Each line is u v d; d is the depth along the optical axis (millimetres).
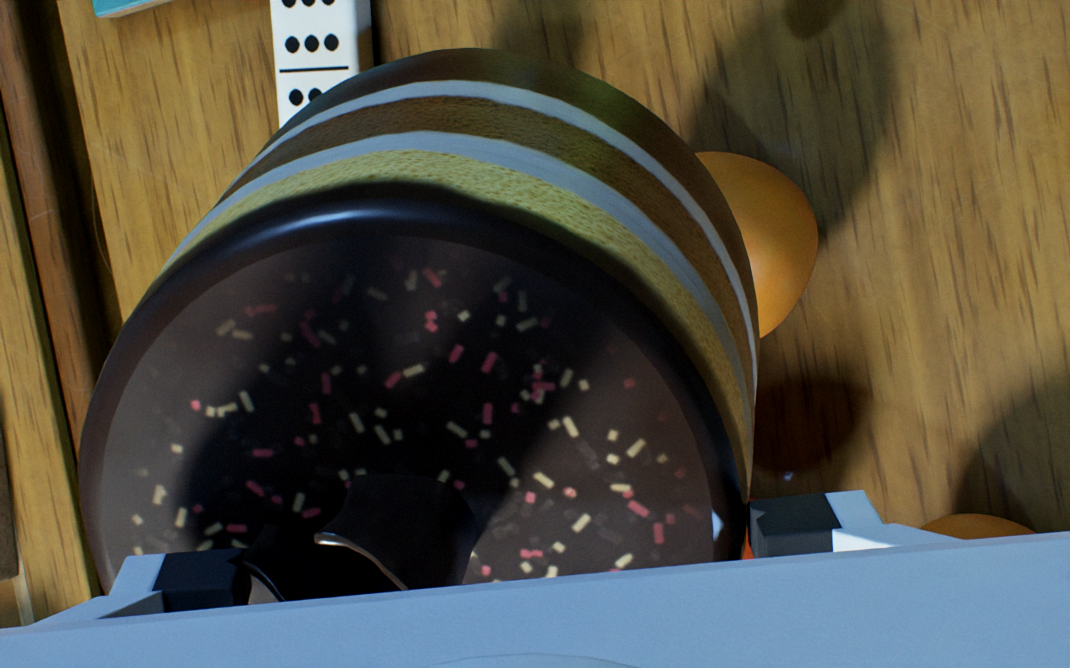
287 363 273
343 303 270
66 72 664
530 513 277
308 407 275
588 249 269
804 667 201
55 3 662
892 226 556
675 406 270
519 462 275
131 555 286
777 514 271
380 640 215
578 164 292
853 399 567
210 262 271
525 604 221
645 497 275
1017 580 217
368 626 219
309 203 269
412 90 310
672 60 573
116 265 652
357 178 273
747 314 318
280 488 280
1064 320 542
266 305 271
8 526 678
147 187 644
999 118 541
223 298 271
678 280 284
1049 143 537
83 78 647
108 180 649
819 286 566
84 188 667
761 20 562
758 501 277
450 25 597
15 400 674
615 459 273
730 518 275
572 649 209
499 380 271
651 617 215
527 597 223
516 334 269
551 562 279
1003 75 539
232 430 278
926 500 563
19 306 668
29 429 674
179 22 631
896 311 559
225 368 275
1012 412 550
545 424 273
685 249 295
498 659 172
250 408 276
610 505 276
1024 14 535
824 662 202
